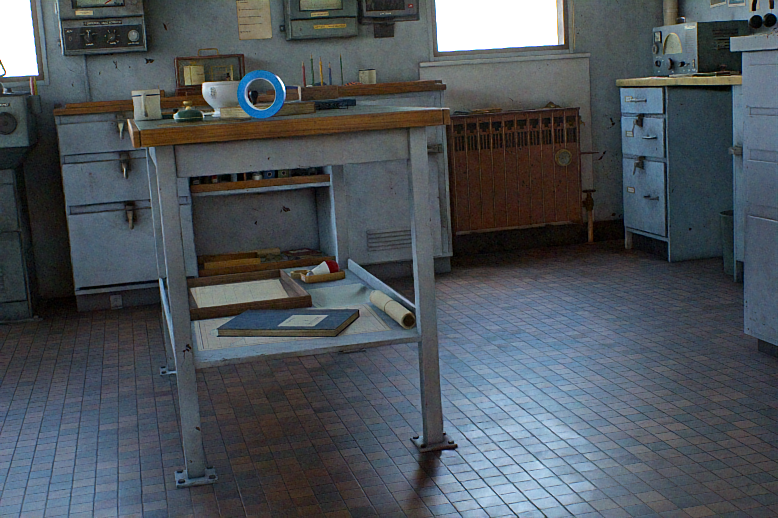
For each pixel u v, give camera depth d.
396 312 2.821
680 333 3.727
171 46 5.089
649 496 2.346
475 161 5.393
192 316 3.034
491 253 5.607
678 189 5.010
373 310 3.024
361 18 5.138
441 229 5.066
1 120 4.355
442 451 2.709
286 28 5.158
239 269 4.868
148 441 2.928
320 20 5.096
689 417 2.847
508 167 5.442
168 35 5.078
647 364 3.371
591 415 2.914
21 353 4.039
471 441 2.769
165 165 2.477
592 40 5.611
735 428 2.740
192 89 4.938
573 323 3.970
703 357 3.410
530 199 5.497
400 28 5.349
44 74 4.958
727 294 4.292
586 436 2.752
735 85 4.367
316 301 3.197
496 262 5.334
